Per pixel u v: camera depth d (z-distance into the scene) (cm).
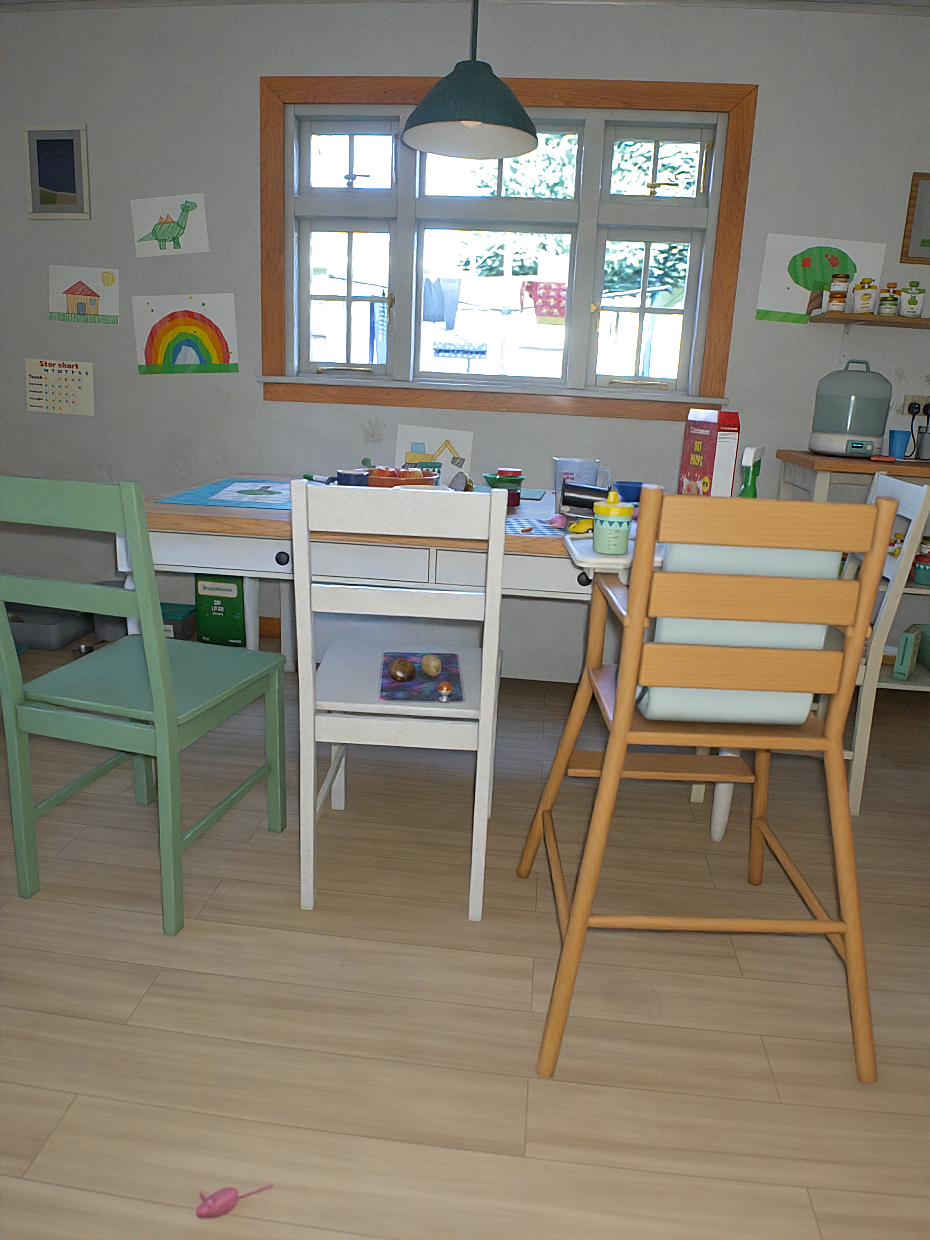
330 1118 122.7
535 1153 118.5
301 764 165.0
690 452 222.7
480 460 321.2
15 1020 137.4
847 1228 108.1
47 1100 122.3
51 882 176.0
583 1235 106.5
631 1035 141.9
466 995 149.9
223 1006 144.0
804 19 269.4
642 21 274.9
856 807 220.6
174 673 176.5
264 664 184.8
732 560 122.7
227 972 152.5
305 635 156.1
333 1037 138.5
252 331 317.0
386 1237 105.1
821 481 263.9
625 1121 124.5
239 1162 114.5
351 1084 129.1
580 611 291.3
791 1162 118.1
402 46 284.7
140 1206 107.1
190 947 158.6
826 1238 106.7
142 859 186.6
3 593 151.2
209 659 186.2
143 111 299.2
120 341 323.3
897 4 263.0
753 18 271.0
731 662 126.0
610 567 148.9
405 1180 113.3
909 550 201.1
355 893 178.6
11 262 319.3
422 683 177.4
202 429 329.4
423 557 194.9
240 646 335.5
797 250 289.0
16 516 143.3
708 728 132.9
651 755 179.1
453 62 284.5
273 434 327.0
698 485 218.1
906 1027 145.4
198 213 307.0
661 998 151.1
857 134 277.1
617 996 151.2
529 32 279.4
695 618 123.0
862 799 231.0
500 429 317.2
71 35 294.4
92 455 337.2
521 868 184.0
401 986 151.4
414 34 283.3
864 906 181.3
